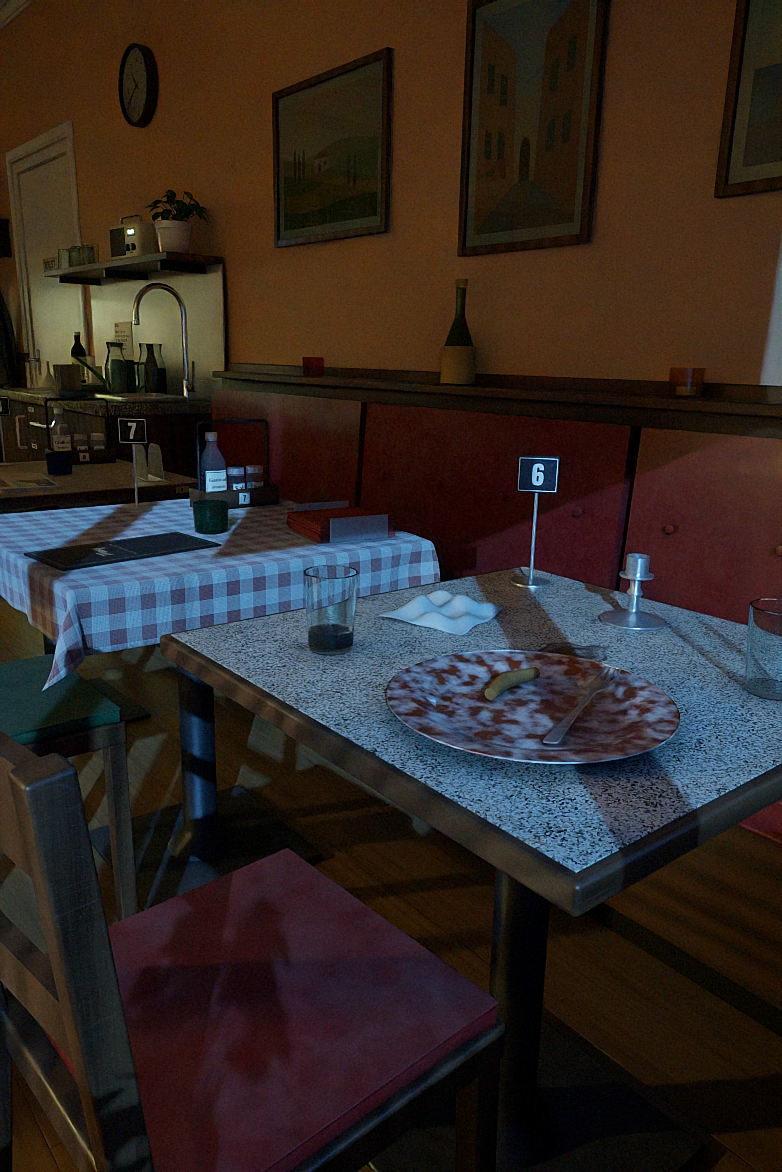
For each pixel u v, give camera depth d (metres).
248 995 0.893
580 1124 1.282
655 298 1.944
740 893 1.447
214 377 3.299
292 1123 0.748
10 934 0.676
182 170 3.517
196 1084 0.785
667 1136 1.267
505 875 1.146
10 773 0.514
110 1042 0.573
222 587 1.463
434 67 2.362
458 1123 0.927
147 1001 0.883
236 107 3.142
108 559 1.507
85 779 2.293
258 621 1.200
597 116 1.968
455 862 1.954
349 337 2.829
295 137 2.867
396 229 2.576
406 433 2.464
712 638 1.171
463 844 0.710
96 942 0.550
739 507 1.705
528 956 1.165
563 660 1.025
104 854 1.931
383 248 2.634
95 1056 0.567
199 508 2.023
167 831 2.028
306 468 2.861
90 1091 0.573
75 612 1.316
